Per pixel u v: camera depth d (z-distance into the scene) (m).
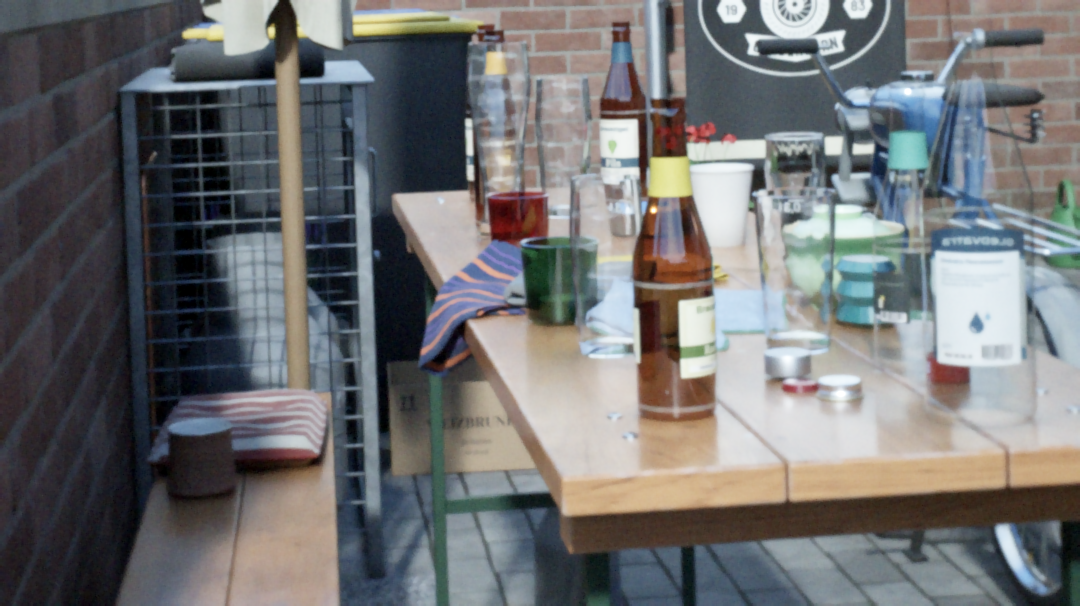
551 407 1.537
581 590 3.220
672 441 1.414
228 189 4.786
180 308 5.038
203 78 3.562
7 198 2.084
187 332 4.524
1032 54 7.404
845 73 7.067
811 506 1.425
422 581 3.457
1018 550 3.416
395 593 3.395
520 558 3.803
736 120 7.040
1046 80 7.416
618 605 3.373
